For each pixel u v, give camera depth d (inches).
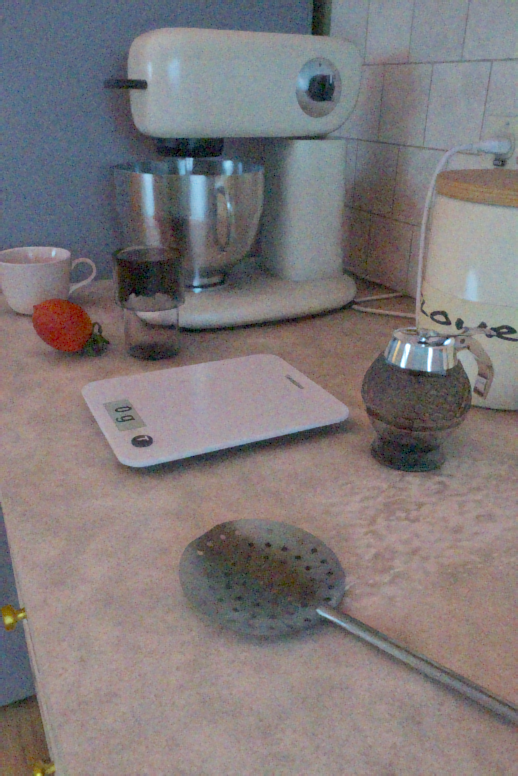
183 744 12.11
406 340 20.28
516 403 24.97
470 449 22.46
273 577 16.20
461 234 23.66
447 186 23.88
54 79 36.56
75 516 18.46
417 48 34.96
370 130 39.76
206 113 30.41
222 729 12.41
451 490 20.10
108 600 15.46
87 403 23.62
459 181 23.29
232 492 19.73
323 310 35.08
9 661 51.00
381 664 13.91
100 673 13.53
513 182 23.37
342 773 11.66
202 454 21.75
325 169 34.72
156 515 18.59
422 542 17.73
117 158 39.78
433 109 34.68
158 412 22.95
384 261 40.78
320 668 13.78
